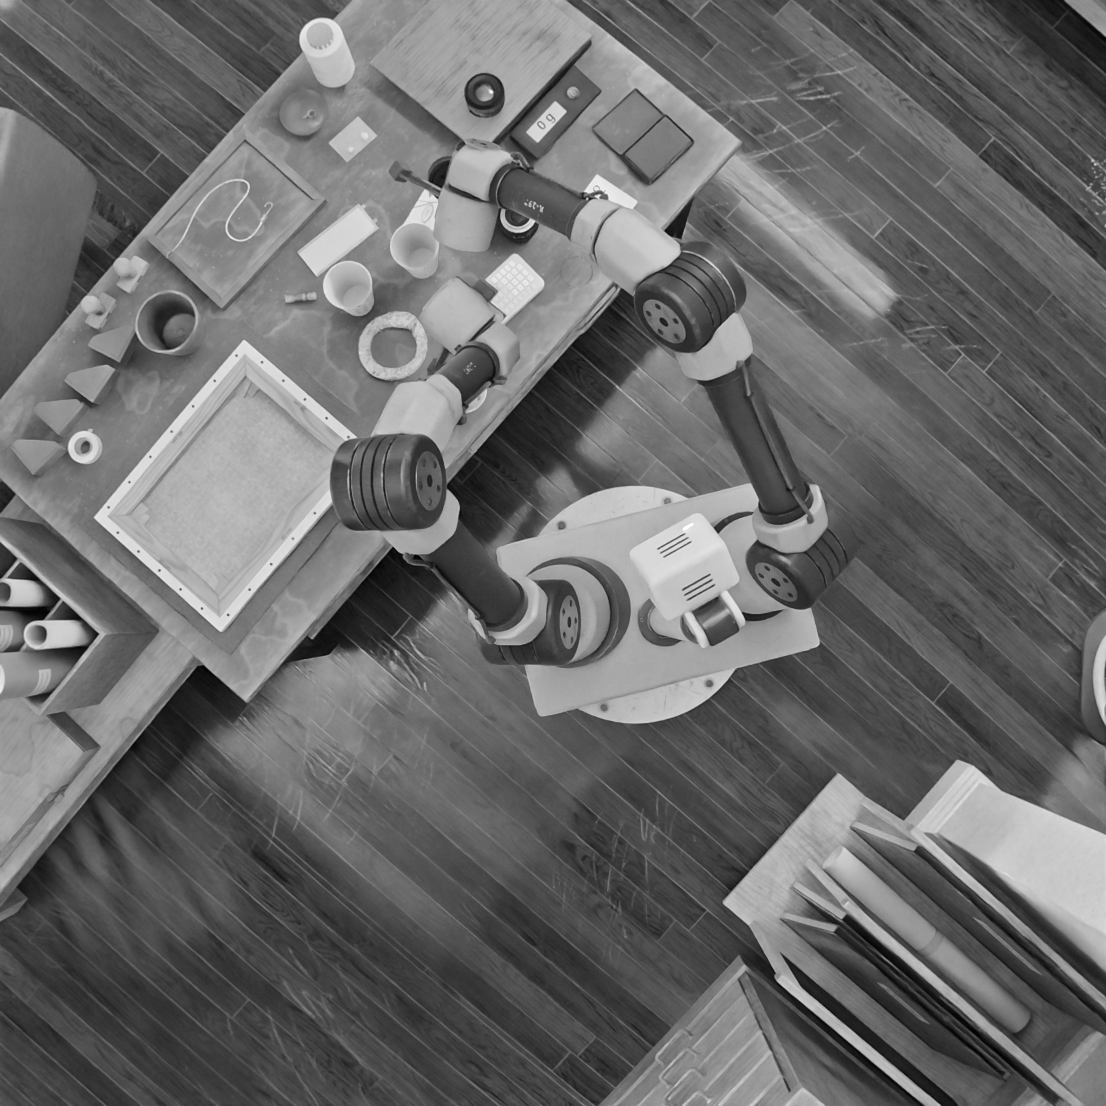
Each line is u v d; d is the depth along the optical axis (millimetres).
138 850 2878
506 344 1657
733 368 1549
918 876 2595
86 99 2825
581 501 2793
